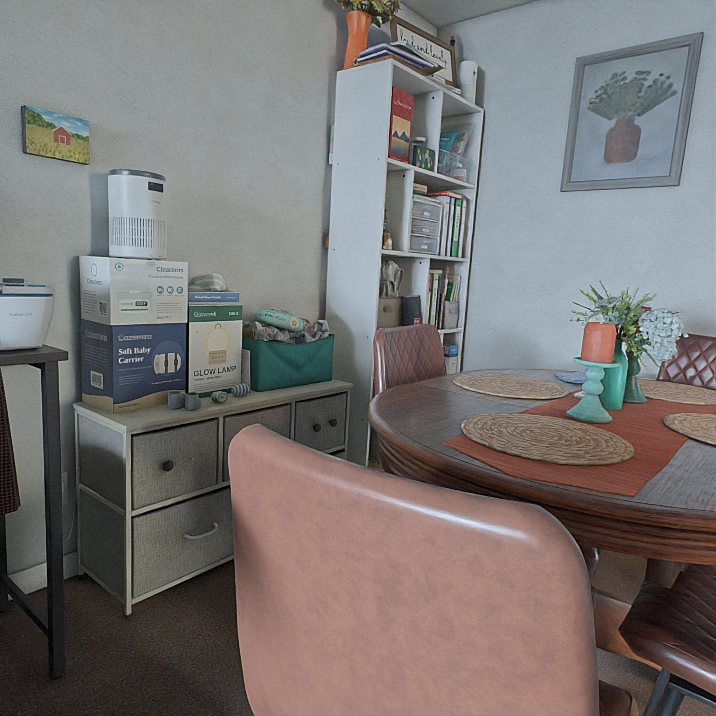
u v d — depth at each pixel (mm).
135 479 1637
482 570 444
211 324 1936
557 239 2724
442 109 2858
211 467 1845
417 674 502
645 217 2471
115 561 1715
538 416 1359
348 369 2557
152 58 1861
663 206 2423
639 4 2420
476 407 1449
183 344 1858
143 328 1735
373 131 2348
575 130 2608
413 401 1475
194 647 1588
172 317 1802
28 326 1287
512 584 436
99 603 1765
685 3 2315
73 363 1806
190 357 1889
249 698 723
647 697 1505
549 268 2762
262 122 2241
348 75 2408
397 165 2410
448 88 2582
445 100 2709
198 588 1871
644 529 882
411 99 2500
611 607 1416
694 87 2306
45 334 1324
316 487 523
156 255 1748
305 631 581
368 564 505
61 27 1643
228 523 1940
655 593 1142
